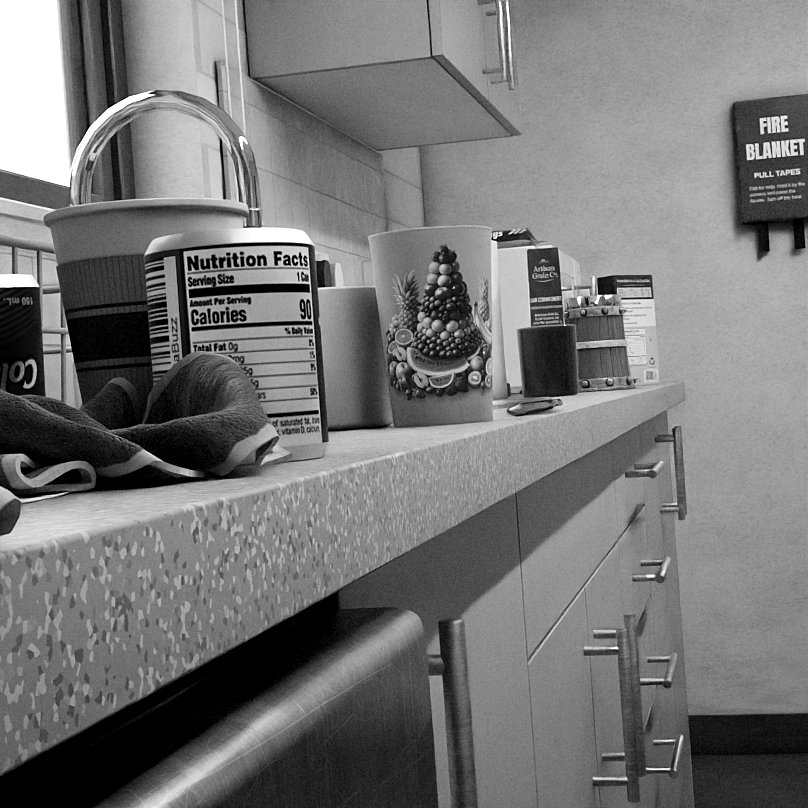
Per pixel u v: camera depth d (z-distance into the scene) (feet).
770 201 11.608
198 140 7.316
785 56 11.688
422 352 3.135
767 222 11.674
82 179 5.300
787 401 11.752
